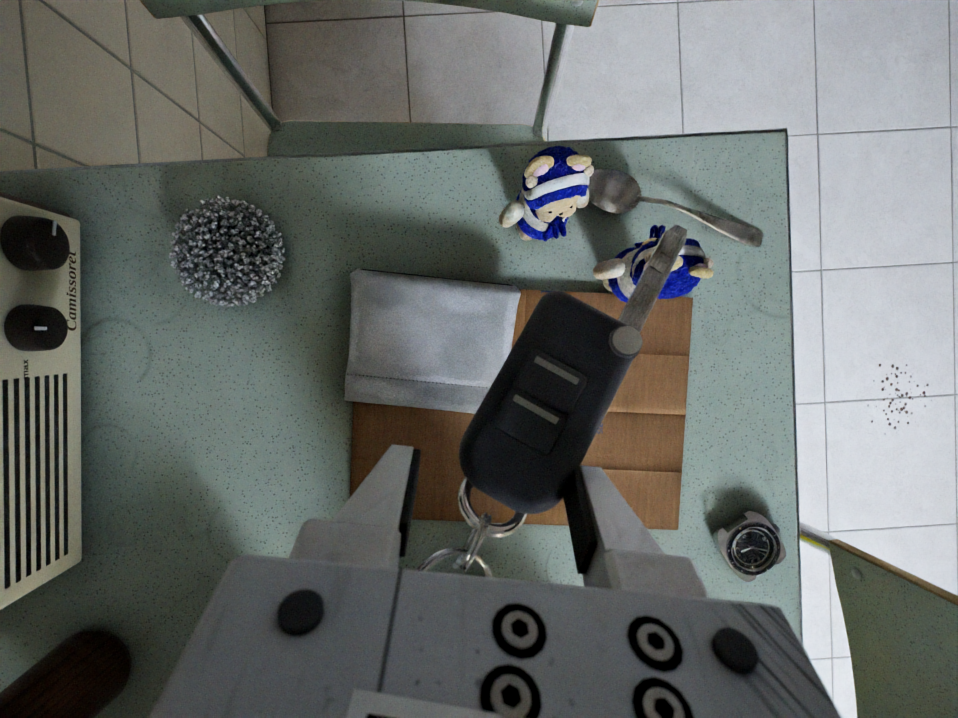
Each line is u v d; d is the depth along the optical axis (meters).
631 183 0.339
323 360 0.346
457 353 0.328
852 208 1.095
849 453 1.119
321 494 0.351
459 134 0.635
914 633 0.381
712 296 0.348
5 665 0.353
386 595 0.072
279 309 0.344
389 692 0.061
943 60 1.083
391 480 0.111
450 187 0.342
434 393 0.336
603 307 0.343
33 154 0.472
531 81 1.074
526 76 1.073
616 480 0.348
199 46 0.784
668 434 0.347
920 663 0.384
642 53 1.074
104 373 0.345
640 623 0.073
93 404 0.346
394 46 1.067
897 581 0.386
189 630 0.354
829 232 1.097
